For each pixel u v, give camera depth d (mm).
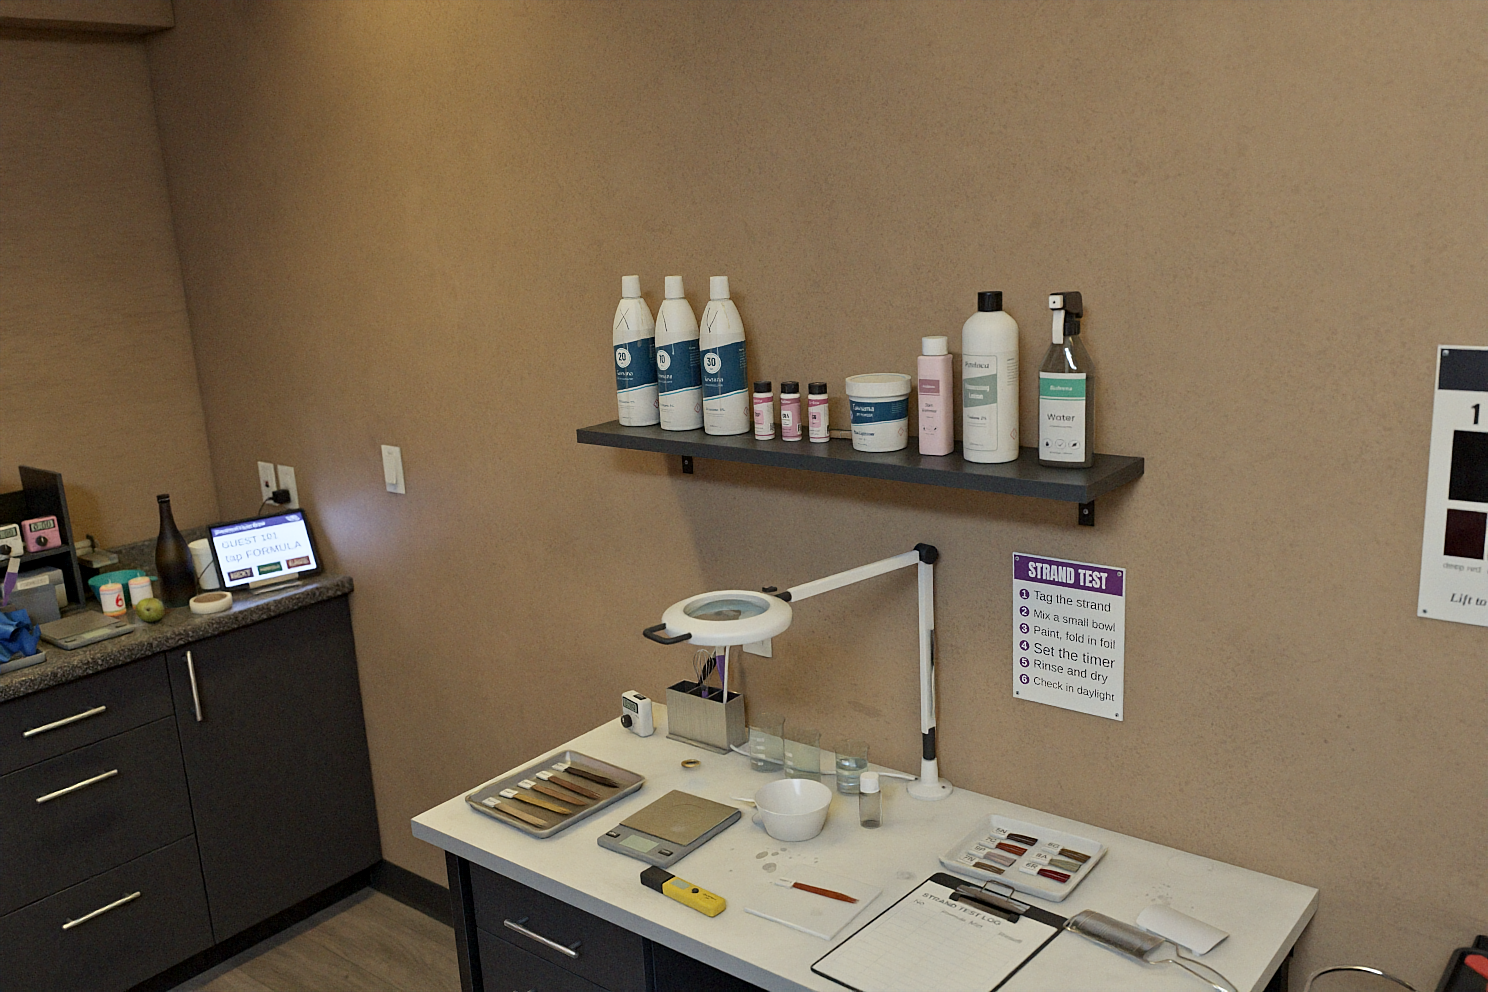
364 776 3468
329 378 3200
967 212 2011
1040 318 1974
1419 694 1750
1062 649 2074
